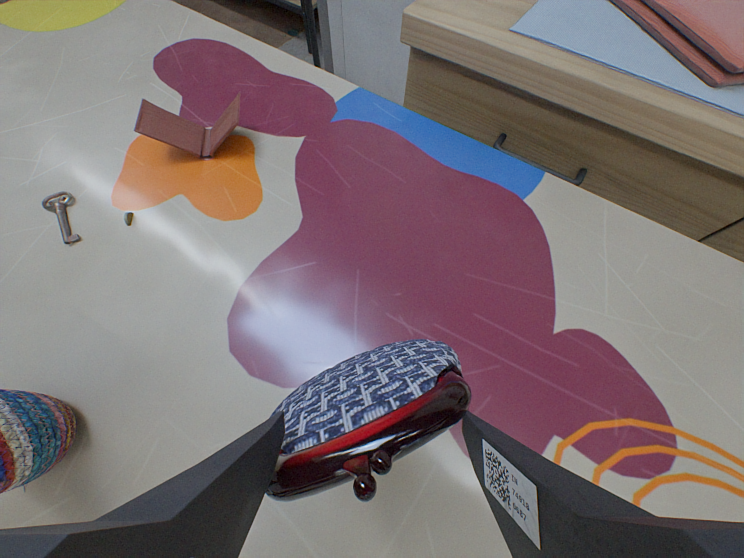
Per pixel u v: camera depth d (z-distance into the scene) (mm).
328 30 1165
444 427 104
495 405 253
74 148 369
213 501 71
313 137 386
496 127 432
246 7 1887
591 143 377
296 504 221
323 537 213
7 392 211
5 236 314
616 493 228
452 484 228
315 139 385
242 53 462
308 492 98
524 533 75
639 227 336
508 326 283
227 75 438
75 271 298
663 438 245
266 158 369
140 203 336
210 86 426
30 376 255
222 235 320
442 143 387
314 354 268
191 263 305
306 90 427
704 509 225
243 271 302
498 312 289
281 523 216
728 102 289
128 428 240
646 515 58
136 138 379
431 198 347
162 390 253
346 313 285
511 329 282
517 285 302
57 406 224
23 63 440
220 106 409
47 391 250
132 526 50
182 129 355
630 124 316
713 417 252
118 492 222
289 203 340
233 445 88
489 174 365
